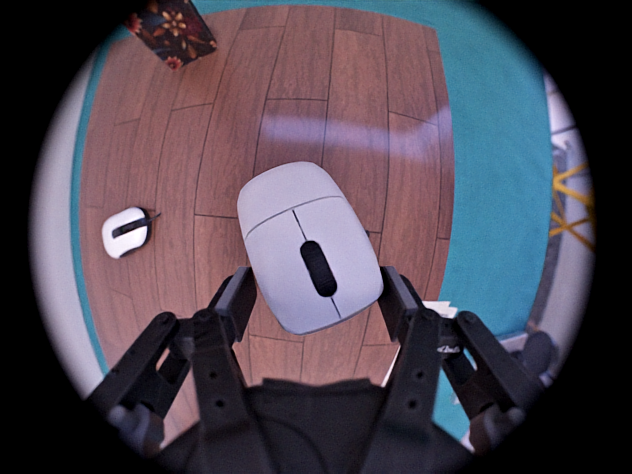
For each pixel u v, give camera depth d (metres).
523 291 0.224
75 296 0.231
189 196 0.214
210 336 0.057
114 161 0.210
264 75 0.199
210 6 0.183
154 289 0.228
